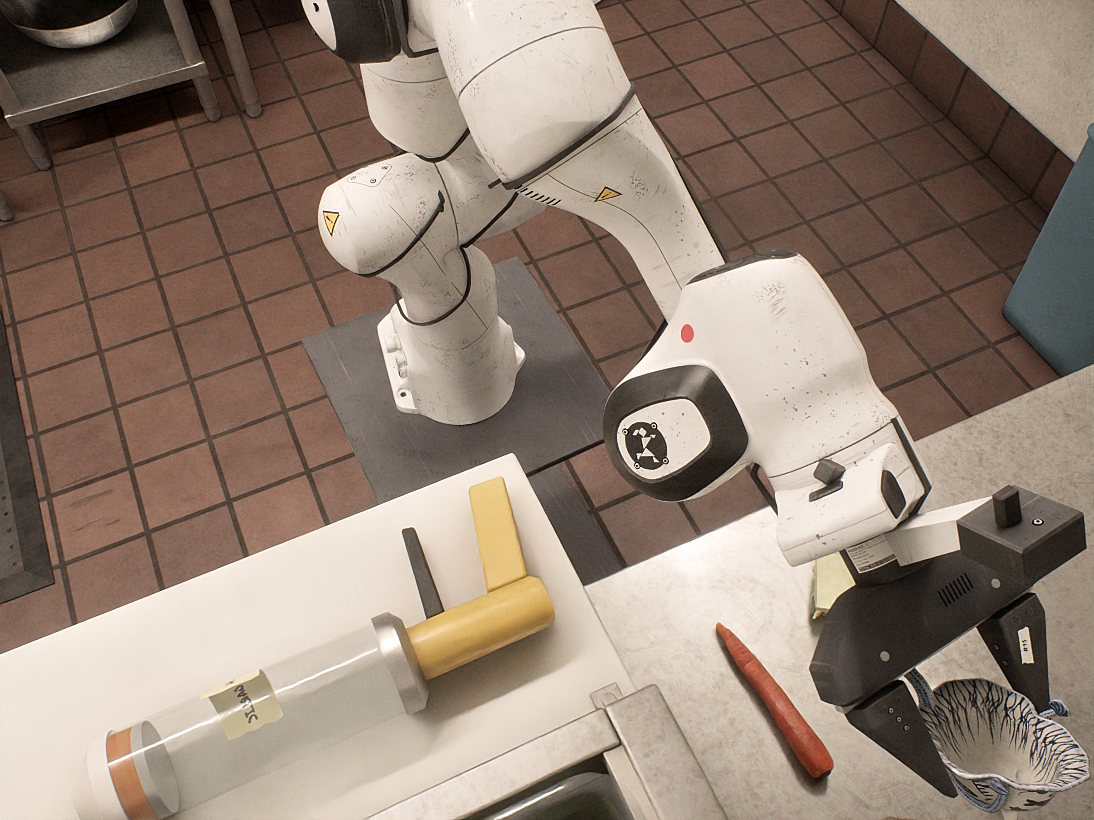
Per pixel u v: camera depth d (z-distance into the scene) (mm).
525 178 641
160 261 2276
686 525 1888
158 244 2306
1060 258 1945
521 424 1284
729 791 892
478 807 692
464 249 1133
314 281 2239
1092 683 944
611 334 2148
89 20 2488
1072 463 1081
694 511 1904
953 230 2313
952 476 1073
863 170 2428
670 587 1003
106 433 2014
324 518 1902
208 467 1967
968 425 1109
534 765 707
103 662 809
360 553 862
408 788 752
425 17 672
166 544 1873
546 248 2290
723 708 934
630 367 2098
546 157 628
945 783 582
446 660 755
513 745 769
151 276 2251
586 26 624
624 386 641
